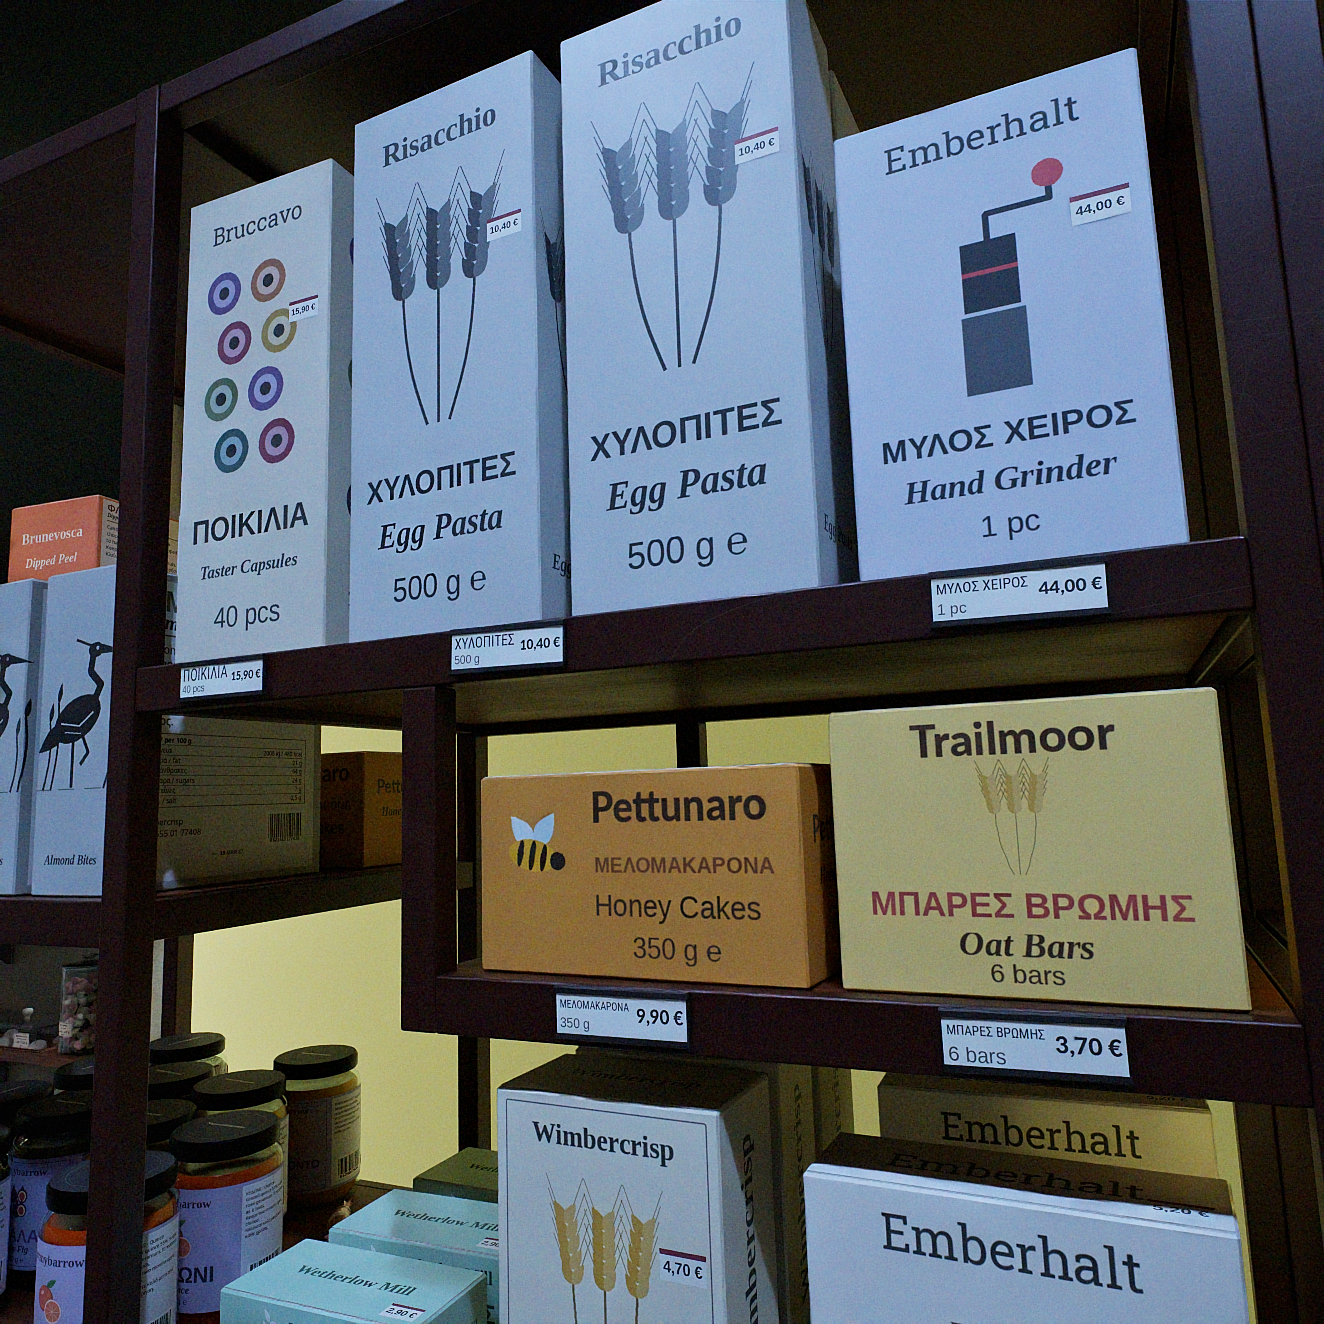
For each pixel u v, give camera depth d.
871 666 0.533
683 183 0.456
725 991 0.392
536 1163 0.433
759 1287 0.421
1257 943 0.473
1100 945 0.349
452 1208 0.629
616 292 0.466
